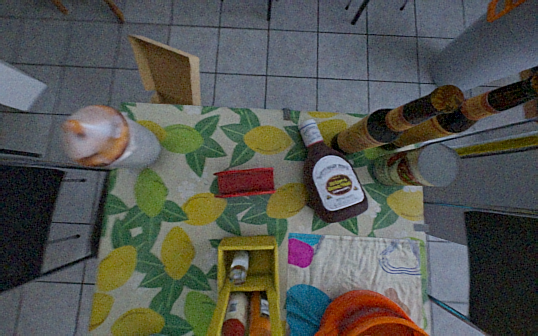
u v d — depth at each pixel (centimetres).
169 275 37.0
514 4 76.5
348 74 122.4
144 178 39.3
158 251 37.6
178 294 36.6
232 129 40.6
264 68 122.6
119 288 36.7
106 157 26.2
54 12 126.7
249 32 125.6
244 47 124.3
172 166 39.6
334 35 125.6
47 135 116.8
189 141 40.2
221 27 125.9
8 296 105.9
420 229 38.1
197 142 40.2
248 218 38.4
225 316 28.5
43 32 125.0
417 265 37.4
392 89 121.3
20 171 42.6
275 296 29.0
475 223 48.4
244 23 126.4
